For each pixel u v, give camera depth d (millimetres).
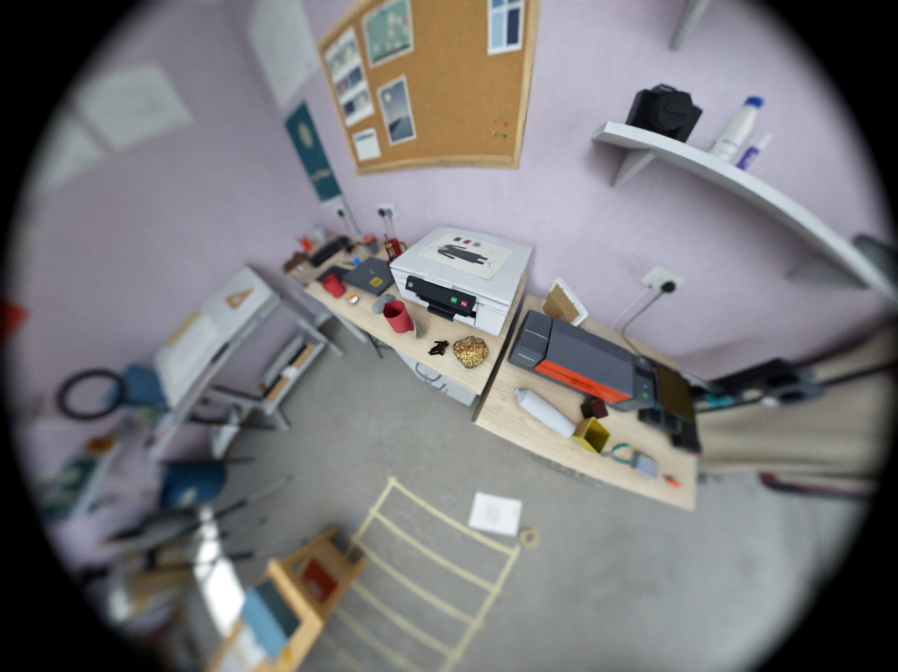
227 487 642
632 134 139
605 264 498
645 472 306
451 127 383
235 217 618
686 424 329
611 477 344
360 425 1029
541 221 523
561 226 497
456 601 413
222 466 720
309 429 997
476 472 844
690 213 224
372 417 1062
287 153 685
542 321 533
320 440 956
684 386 374
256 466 787
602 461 378
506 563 524
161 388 400
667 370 422
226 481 667
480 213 621
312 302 1434
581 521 593
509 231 623
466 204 615
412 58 228
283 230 940
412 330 537
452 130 390
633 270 444
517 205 522
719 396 231
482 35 152
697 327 385
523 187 461
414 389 1172
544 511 668
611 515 569
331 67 259
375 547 590
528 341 494
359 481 817
